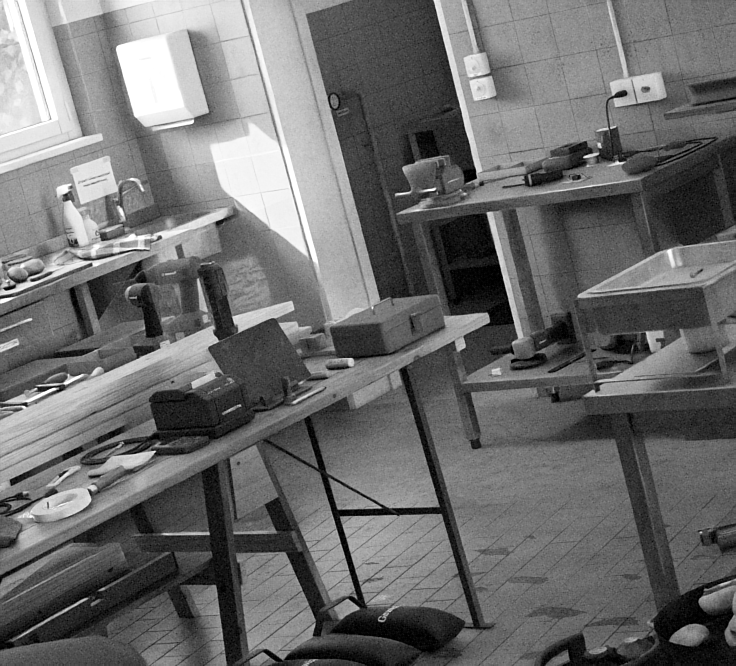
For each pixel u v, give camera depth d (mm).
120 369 5511
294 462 7872
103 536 7517
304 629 5932
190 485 7932
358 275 8555
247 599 6344
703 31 7023
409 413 8176
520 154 7620
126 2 8586
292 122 8329
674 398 3981
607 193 6702
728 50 6988
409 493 7046
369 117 9791
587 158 7167
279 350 5237
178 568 5697
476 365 8711
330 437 8118
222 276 5252
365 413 8367
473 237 10415
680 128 7187
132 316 8683
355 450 7815
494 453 7272
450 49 7679
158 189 8783
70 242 8294
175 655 5996
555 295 7713
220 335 5278
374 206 9874
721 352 3920
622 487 6494
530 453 7153
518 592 5777
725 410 3969
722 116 7075
